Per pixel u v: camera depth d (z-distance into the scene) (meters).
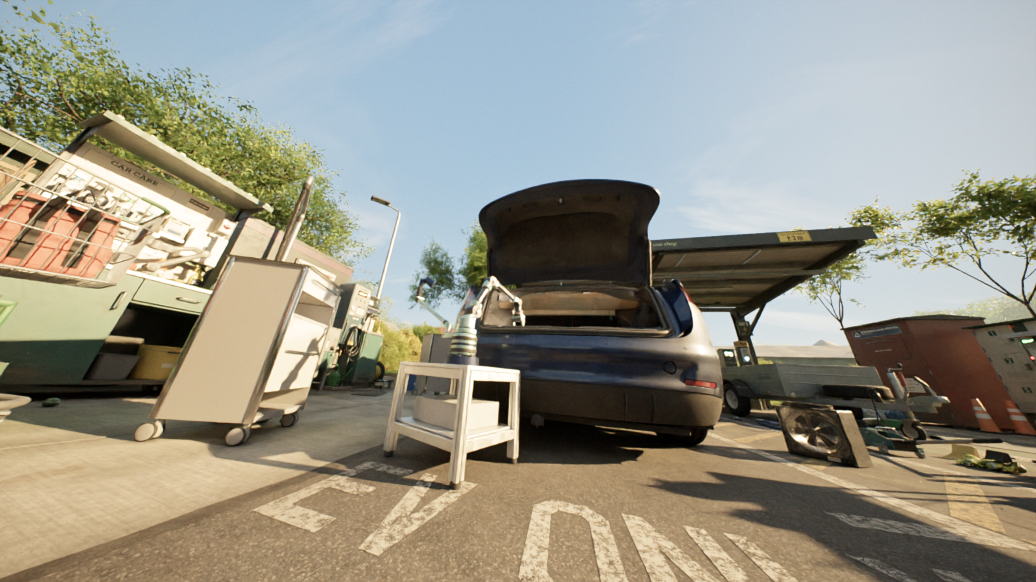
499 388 1.340
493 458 1.117
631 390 1.149
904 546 0.612
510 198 1.888
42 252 0.730
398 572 0.452
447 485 0.819
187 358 1.067
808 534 0.655
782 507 0.808
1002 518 0.770
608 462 1.172
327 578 0.426
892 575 0.505
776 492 0.930
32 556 0.398
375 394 3.083
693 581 0.476
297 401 1.424
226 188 2.375
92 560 0.407
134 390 1.976
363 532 0.554
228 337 1.125
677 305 1.428
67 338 1.420
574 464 1.113
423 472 0.907
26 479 0.613
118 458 0.789
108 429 1.041
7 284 1.253
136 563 0.412
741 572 0.504
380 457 1.021
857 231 3.690
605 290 1.925
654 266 4.767
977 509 0.835
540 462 1.109
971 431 3.267
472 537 0.568
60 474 0.656
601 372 1.196
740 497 0.870
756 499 0.860
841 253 3.914
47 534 0.448
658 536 0.615
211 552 0.455
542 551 0.536
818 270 4.230
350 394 2.949
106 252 0.852
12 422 0.992
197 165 2.081
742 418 3.394
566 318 2.343
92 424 1.080
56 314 1.388
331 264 4.037
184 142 6.419
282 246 2.285
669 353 1.185
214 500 0.620
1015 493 0.998
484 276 16.783
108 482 0.647
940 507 0.848
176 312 1.980
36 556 0.399
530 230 2.281
